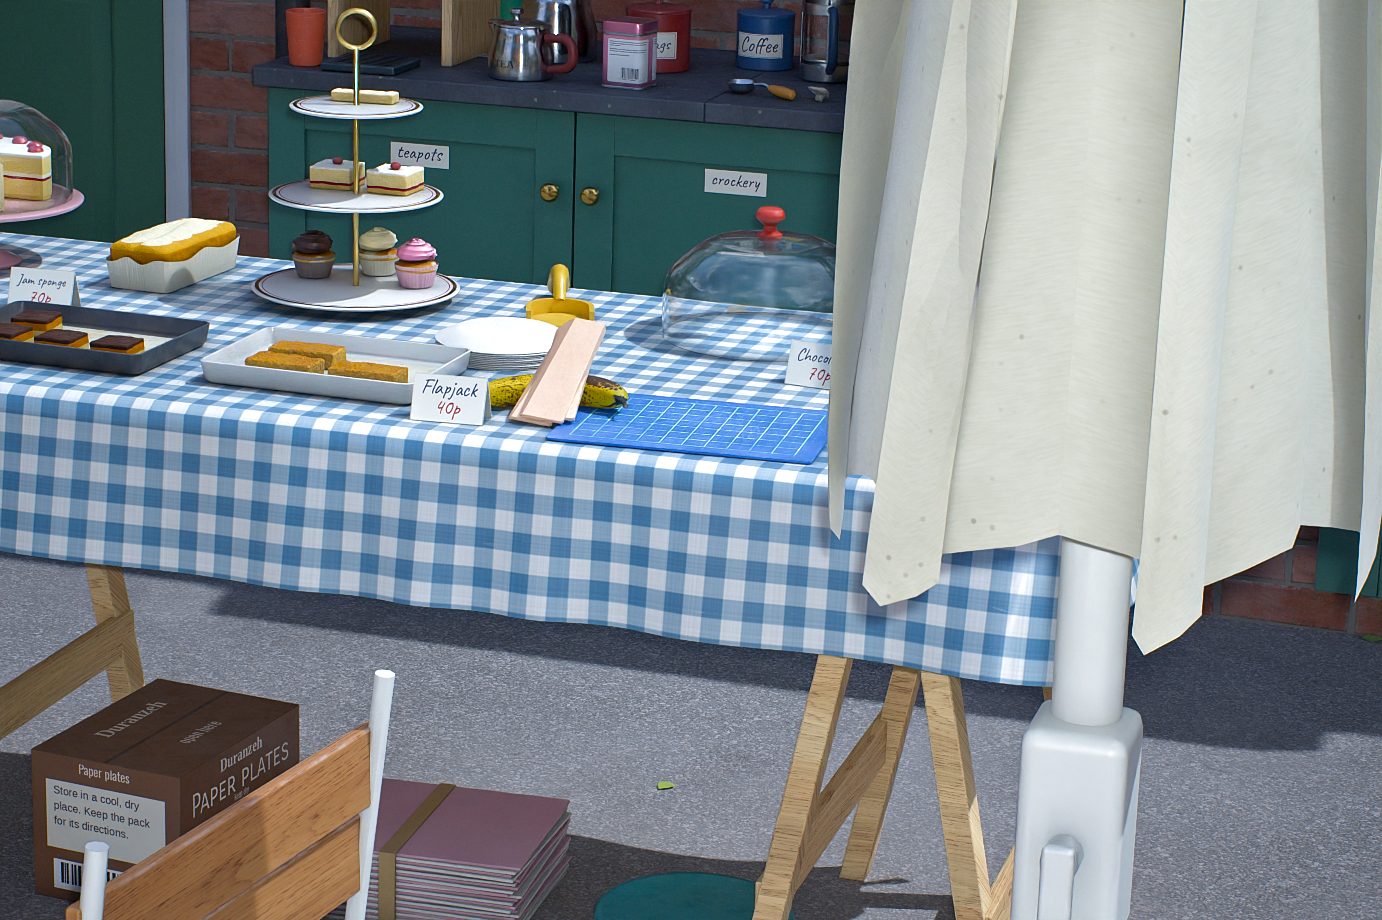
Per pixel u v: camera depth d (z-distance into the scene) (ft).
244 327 12.984
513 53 18.033
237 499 11.720
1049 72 6.166
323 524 11.619
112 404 11.837
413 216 18.407
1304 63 6.211
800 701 15.943
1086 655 6.842
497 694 15.908
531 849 13.162
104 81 20.910
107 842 13.161
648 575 11.304
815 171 17.594
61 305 12.866
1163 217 6.172
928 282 6.338
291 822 7.564
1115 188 6.172
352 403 11.870
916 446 6.403
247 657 16.328
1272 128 6.179
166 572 17.647
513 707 15.734
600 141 17.923
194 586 17.423
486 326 12.652
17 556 17.845
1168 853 14.181
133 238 13.590
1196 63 6.030
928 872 13.891
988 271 6.278
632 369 12.502
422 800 13.645
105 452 11.848
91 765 13.098
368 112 13.139
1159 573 6.201
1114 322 6.221
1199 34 6.023
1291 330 6.288
